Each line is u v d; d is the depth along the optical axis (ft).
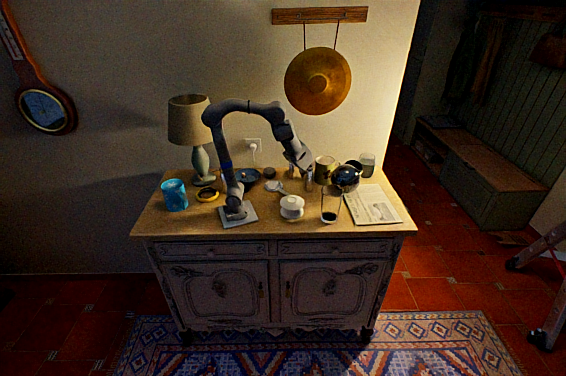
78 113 4.667
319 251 4.093
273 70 4.280
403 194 9.800
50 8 3.826
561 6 6.951
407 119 12.139
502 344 5.613
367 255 4.181
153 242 4.042
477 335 5.768
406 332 5.855
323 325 5.299
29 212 5.889
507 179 7.762
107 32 3.990
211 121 3.168
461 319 6.053
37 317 6.355
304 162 3.781
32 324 6.221
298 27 3.953
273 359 5.489
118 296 6.749
